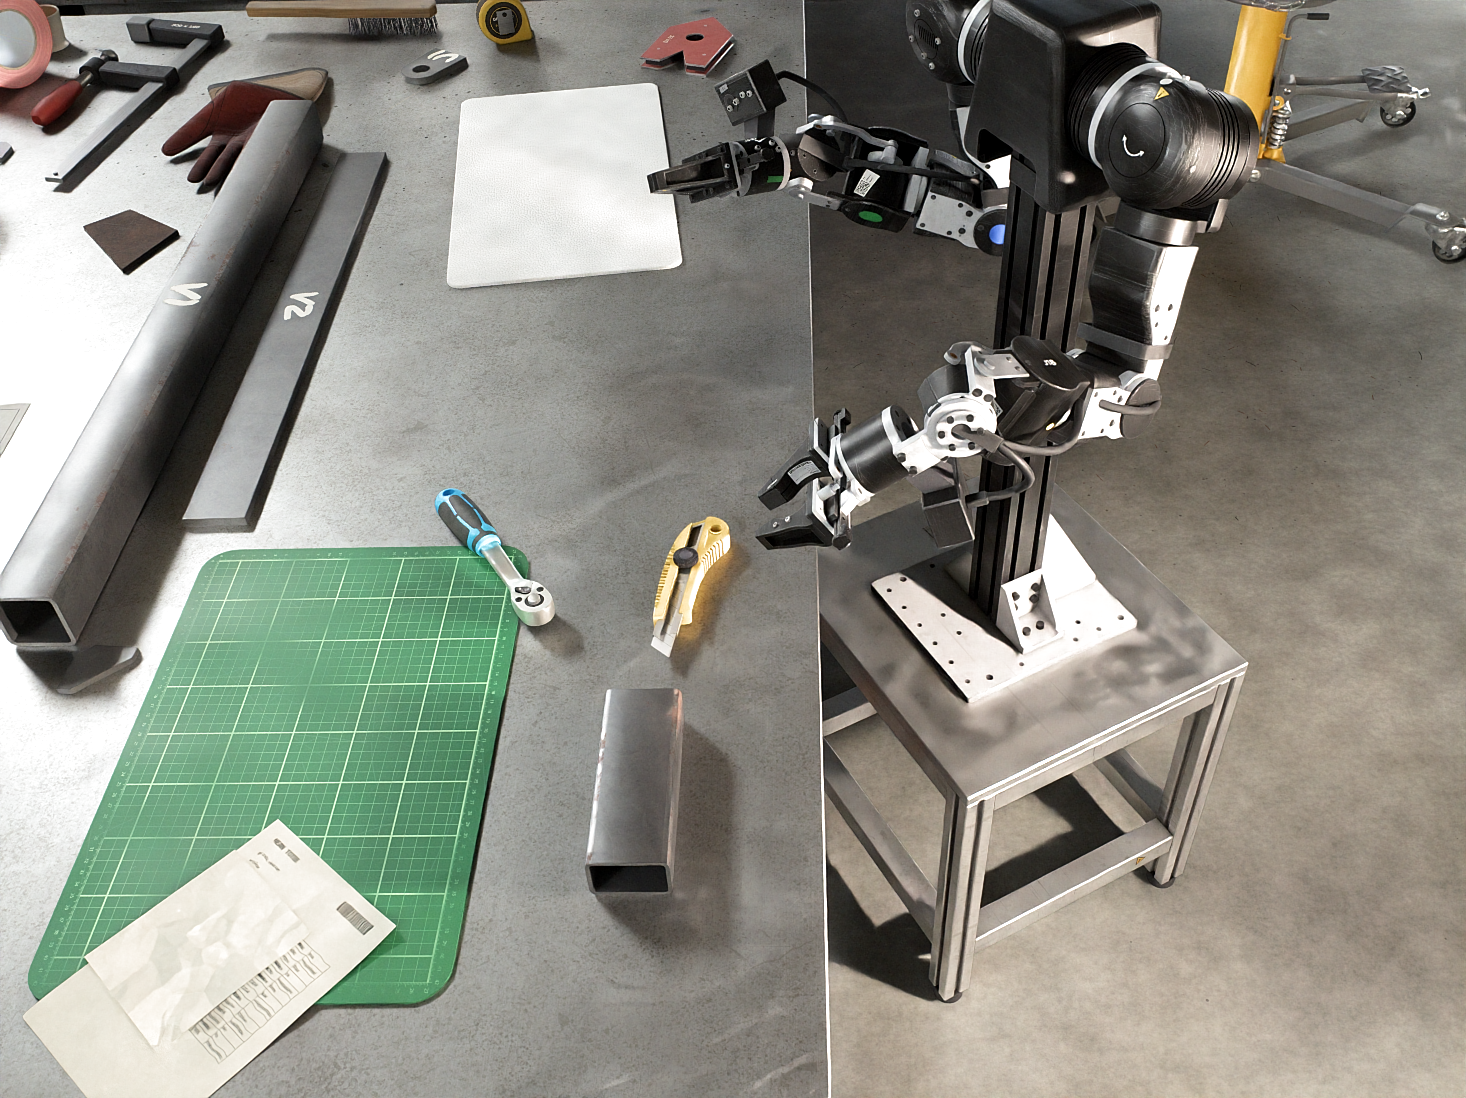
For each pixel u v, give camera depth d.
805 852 1.027
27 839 1.063
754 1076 0.905
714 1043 0.923
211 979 0.967
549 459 1.363
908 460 1.103
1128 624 1.712
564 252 1.627
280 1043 0.935
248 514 1.314
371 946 0.978
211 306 1.488
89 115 1.940
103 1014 0.953
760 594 1.219
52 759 1.118
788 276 1.579
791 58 1.981
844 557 1.831
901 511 1.891
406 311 1.559
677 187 1.393
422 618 1.211
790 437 1.373
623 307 1.547
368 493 1.337
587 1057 0.919
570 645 1.185
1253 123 1.154
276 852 1.042
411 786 1.081
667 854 0.985
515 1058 0.921
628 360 1.476
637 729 1.065
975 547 1.695
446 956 0.974
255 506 1.330
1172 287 1.200
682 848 1.034
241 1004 0.954
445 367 1.480
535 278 1.590
